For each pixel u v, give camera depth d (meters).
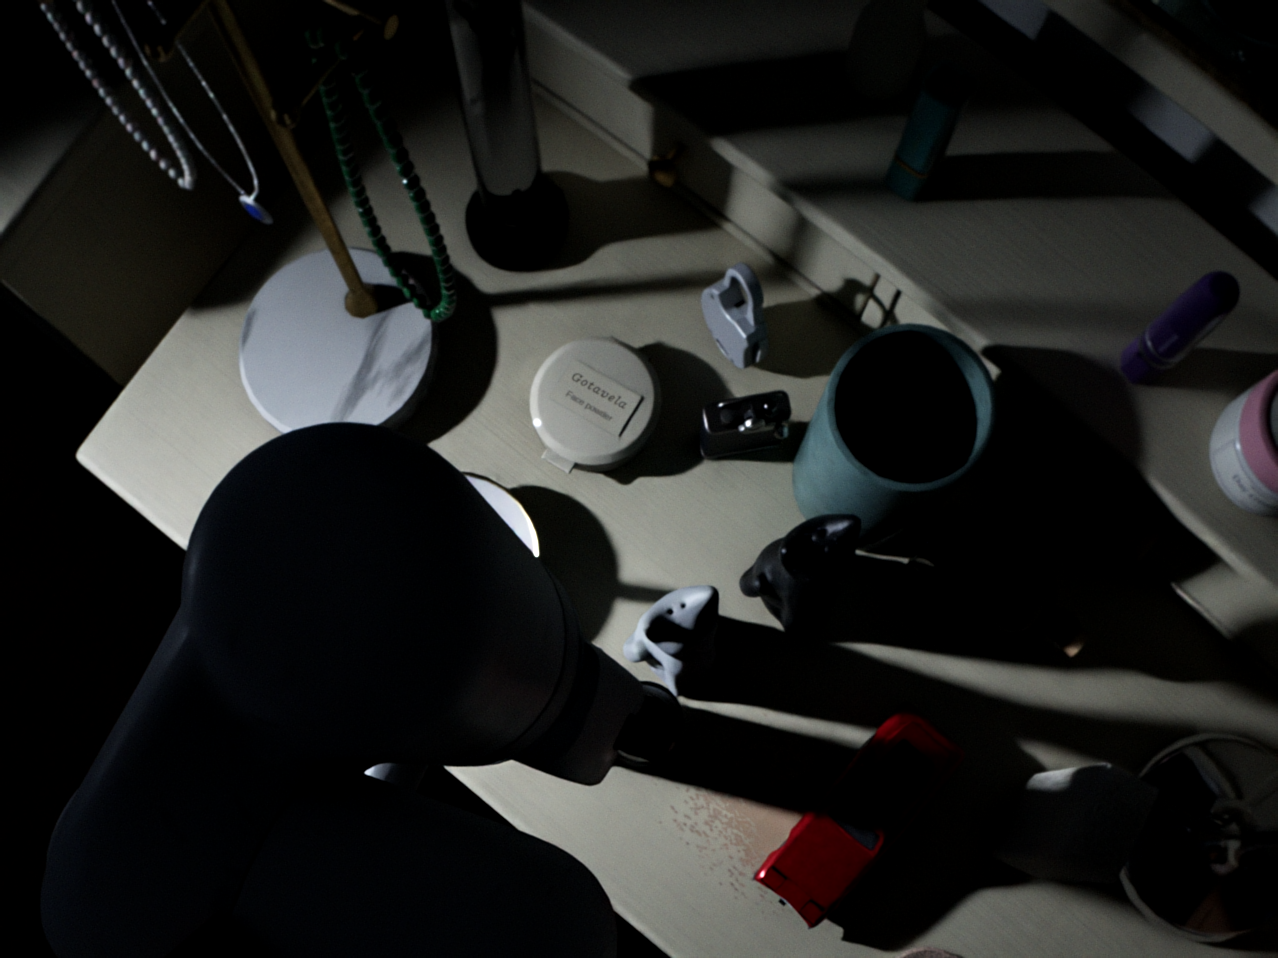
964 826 0.580
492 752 0.320
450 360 0.593
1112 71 0.466
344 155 0.371
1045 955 0.579
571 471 0.590
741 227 0.562
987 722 0.575
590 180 0.580
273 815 0.236
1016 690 0.573
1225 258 0.471
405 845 0.235
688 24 0.489
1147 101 0.467
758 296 0.518
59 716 1.416
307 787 0.243
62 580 1.406
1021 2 0.468
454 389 0.593
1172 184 0.500
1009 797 0.576
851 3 0.481
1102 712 0.569
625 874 0.599
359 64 0.307
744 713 0.588
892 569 0.576
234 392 0.605
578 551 0.592
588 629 0.593
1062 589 0.568
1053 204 0.477
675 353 0.581
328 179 0.594
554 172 0.582
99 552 1.399
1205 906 0.554
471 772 0.604
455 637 0.221
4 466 1.406
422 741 0.242
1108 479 0.521
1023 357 0.483
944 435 0.533
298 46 0.616
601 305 0.583
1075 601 0.567
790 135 0.488
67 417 1.394
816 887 0.569
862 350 0.477
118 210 0.601
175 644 0.234
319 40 0.302
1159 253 0.474
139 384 0.611
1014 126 0.477
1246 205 0.477
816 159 0.487
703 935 0.596
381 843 0.234
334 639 0.221
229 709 0.234
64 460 1.397
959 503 0.571
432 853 0.234
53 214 0.563
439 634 0.219
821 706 0.584
